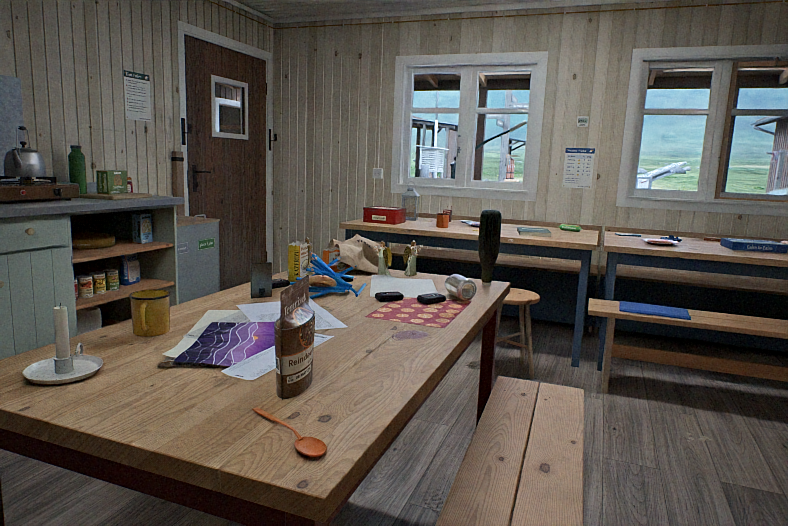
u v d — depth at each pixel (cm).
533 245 323.3
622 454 226.3
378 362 112.8
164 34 371.4
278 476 71.0
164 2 368.7
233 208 458.9
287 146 499.5
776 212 373.5
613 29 392.7
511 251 328.4
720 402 282.1
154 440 78.7
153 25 361.9
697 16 373.7
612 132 403.4
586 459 221.2
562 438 146.3
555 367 322.5
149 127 367.0
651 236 356.7
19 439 91.9
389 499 189.8
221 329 129.5
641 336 390.3
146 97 361.8
